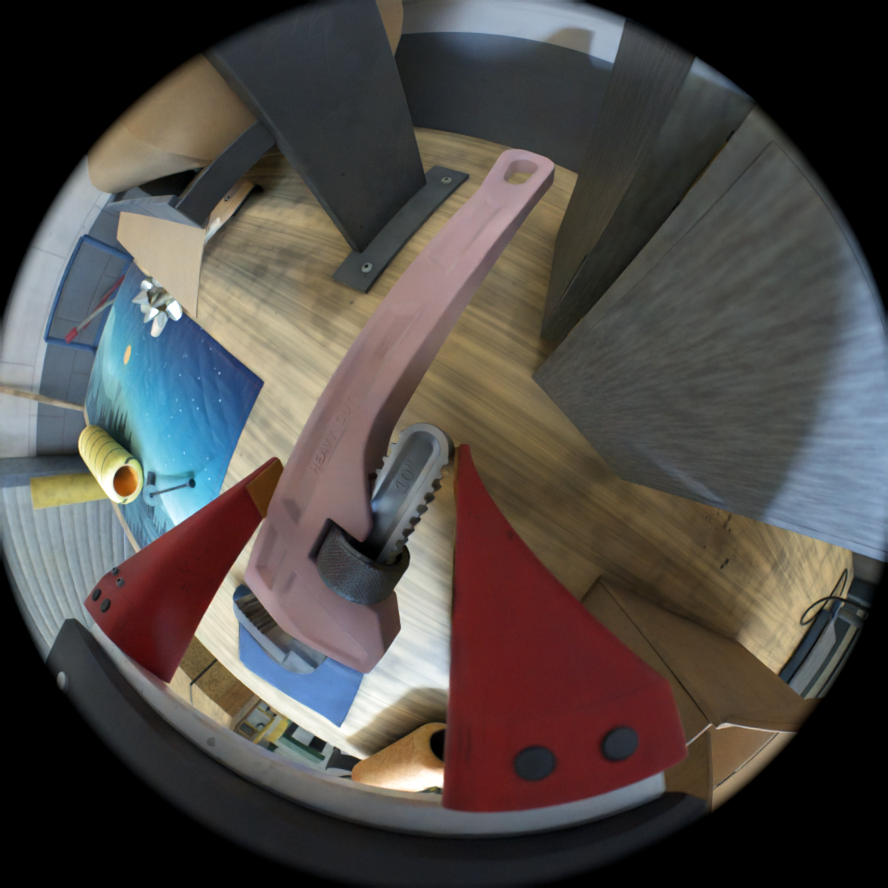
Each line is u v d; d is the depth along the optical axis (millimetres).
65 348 309
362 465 81
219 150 56
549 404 187
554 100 106
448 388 195
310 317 207
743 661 94
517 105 128
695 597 169
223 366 218
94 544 591
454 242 87
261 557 88
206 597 52
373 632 76
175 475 230
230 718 523
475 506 59
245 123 53
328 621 81
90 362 459
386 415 87
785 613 140
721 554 166
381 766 154
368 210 166
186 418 226
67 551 392
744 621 156
